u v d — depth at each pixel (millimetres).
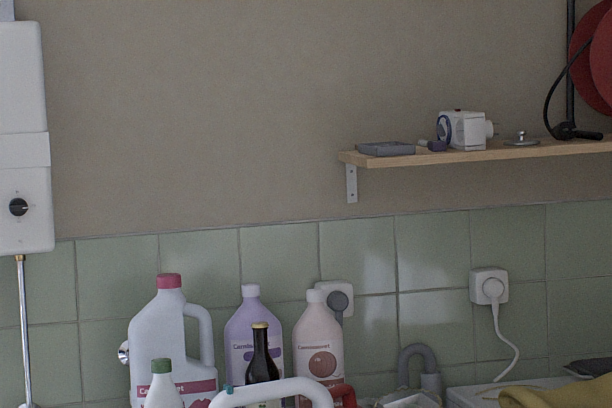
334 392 2778
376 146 2993
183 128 3003
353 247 3099
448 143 3009
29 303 2962
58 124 2948
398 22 3083
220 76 3010
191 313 2818
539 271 3196
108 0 2948
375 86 3084
